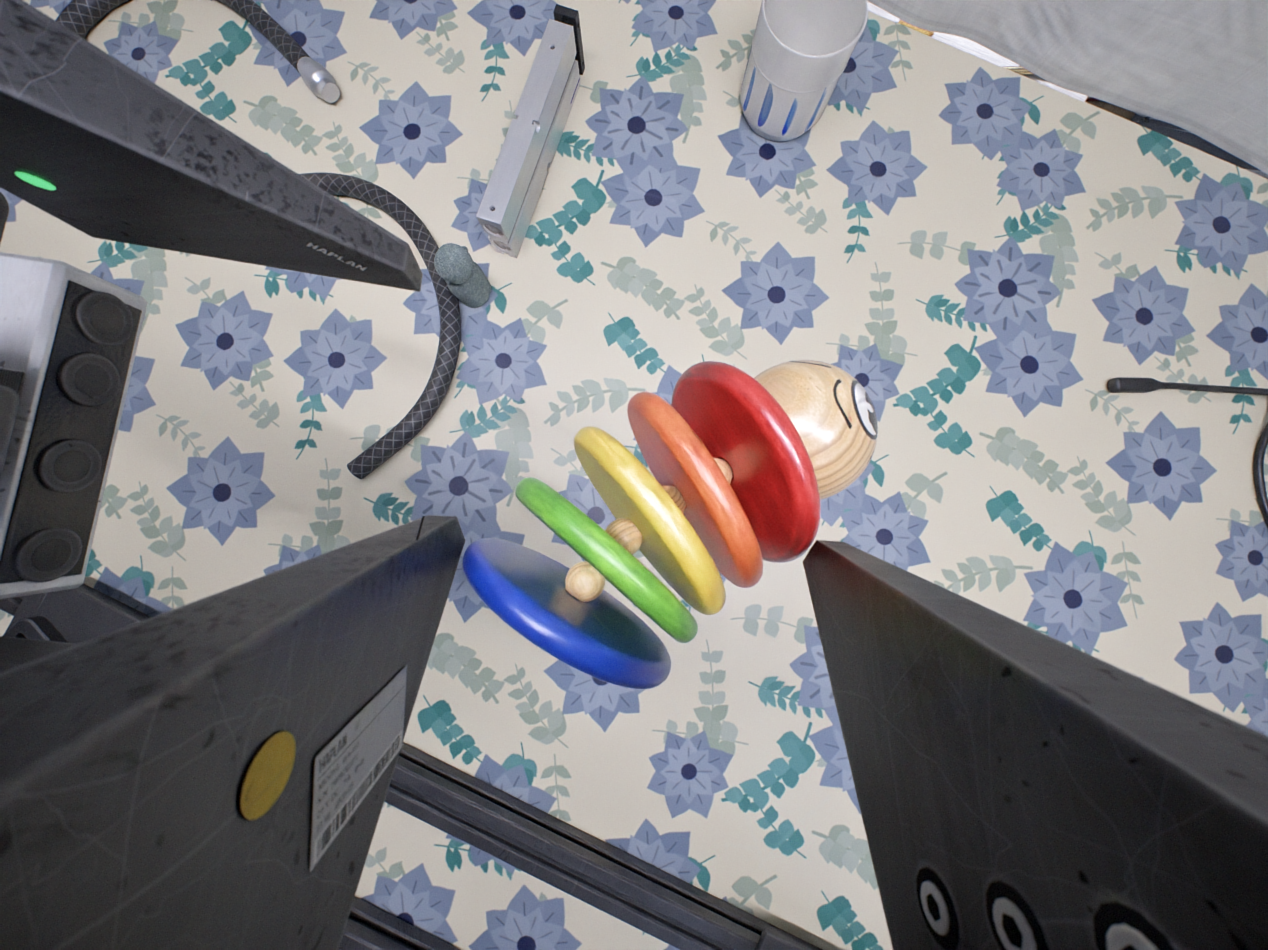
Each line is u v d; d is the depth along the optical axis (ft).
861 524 1.372
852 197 1.441
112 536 1.377
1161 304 1.414
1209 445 1.384
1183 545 1.364
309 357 1.412
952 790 0.207
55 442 0.423
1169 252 1.426
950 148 1.451
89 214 0.318
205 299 1.426
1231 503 1.372
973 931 0.191
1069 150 1.449
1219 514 1.370
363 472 1.342
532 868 1.214
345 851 0.227
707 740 1.331
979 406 1.395
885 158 1.450
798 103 1.293
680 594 0.425
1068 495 1.376
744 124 1.459
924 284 1.421
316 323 1.419
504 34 1.482
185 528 1.378
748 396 0.344
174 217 0.307
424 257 1.379
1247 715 1.331
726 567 0.389
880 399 1.397
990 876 0.185
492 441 1.392
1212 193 1.438
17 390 0.398
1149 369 1.401
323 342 1.415
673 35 1.480
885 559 1.364
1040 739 0.168
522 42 1.480
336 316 1.420
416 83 1.472
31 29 0.218
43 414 0.412
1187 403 1.393
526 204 1.371
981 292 1.419
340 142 1.459
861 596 0.293
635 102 1.465
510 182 1.262
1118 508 1.372
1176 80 1.347
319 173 1.395
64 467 0.429
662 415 0.342
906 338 1.410
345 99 1.469
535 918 1.299
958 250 1.428
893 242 1.431
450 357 1.359
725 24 1.482
